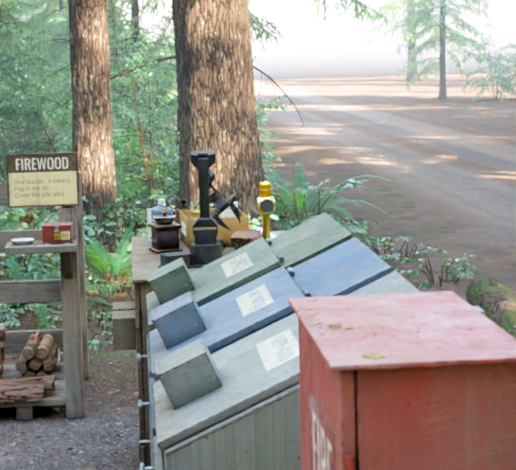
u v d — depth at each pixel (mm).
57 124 15690
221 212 5879
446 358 2022
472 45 43041
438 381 2027
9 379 7173
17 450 6494
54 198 6856
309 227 5065
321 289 4042
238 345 3757
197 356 3419
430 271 10636
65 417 7045
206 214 5585
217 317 4216
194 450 3217
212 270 5007
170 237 5964
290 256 4719
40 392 6991
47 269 10580
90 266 11204
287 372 3280
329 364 2010
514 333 7622
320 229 4930
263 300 4141
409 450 2036
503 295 8771
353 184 12545
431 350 2076
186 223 6111
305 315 2369
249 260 4855
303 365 2466
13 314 9279
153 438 3815
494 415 2041
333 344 2135
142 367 5368
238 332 3921
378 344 2127
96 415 7083
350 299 2505
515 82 41808
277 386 3236
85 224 11440
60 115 14812
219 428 3216
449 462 2044
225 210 6257
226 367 3592
